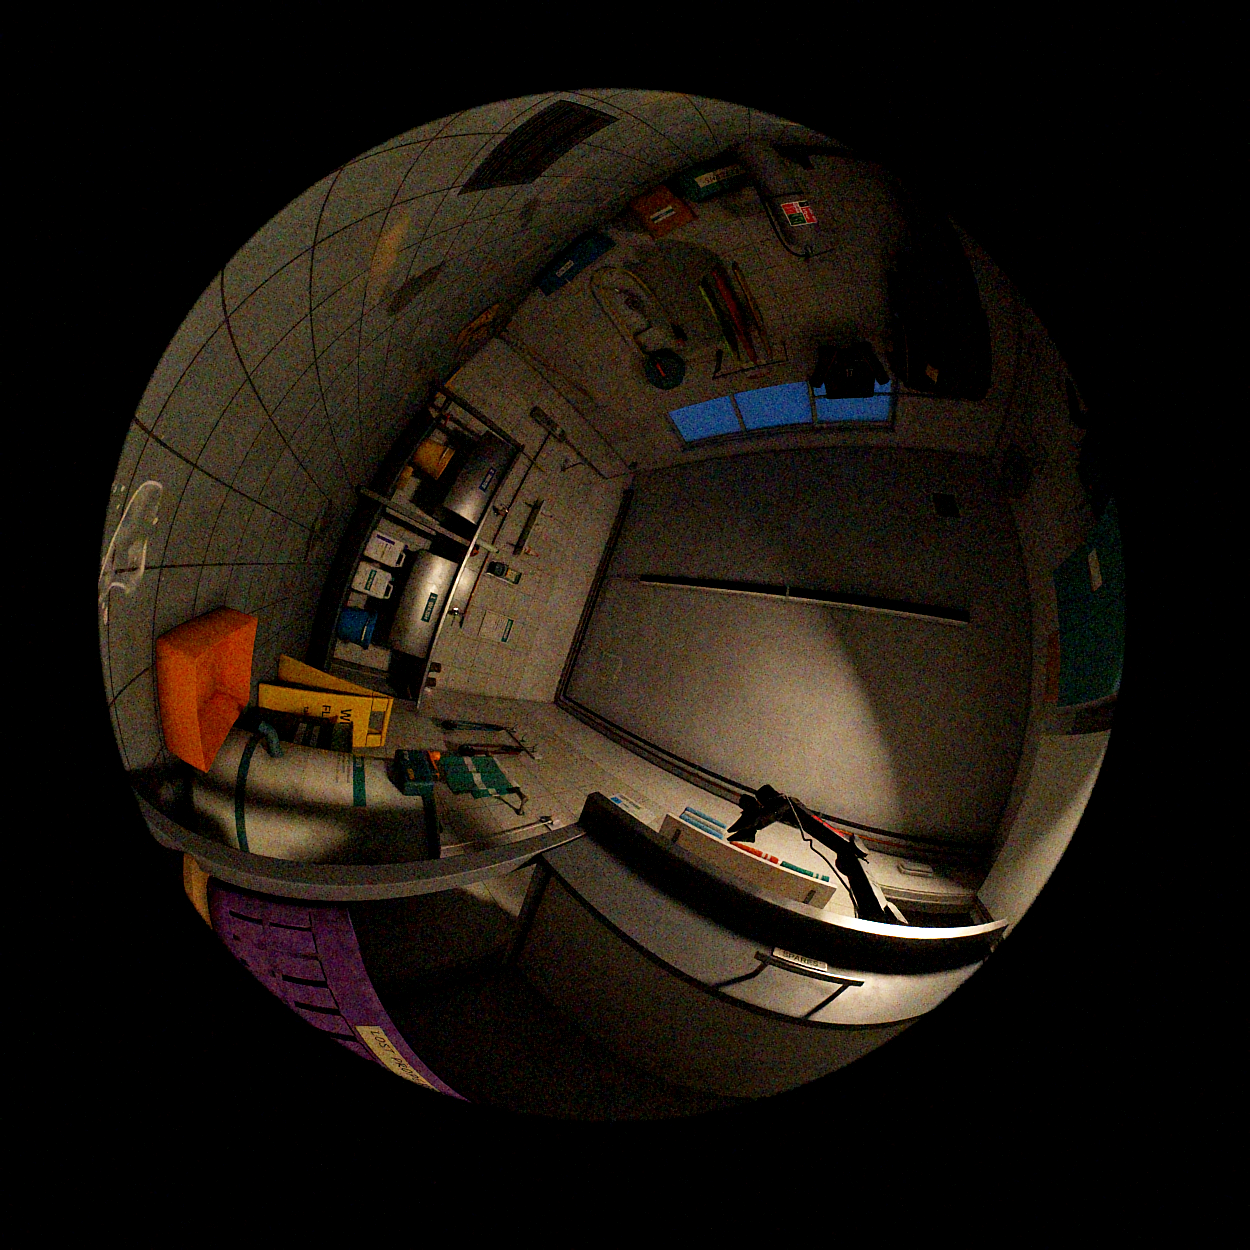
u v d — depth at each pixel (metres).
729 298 0.857
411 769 0.458
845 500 1.705
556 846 0.341
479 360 1.717
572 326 1.600
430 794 0.447
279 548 0.420
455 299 0.503
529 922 0.280
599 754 1.968
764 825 0.508
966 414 0.614
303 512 0.506
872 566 1.460
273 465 0.245
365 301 0.177
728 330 1.110
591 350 1.835
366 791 0.340
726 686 1.953
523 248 0.468
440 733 1.338
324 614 1.256
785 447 2.180
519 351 1.934
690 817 0.941
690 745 1.954
